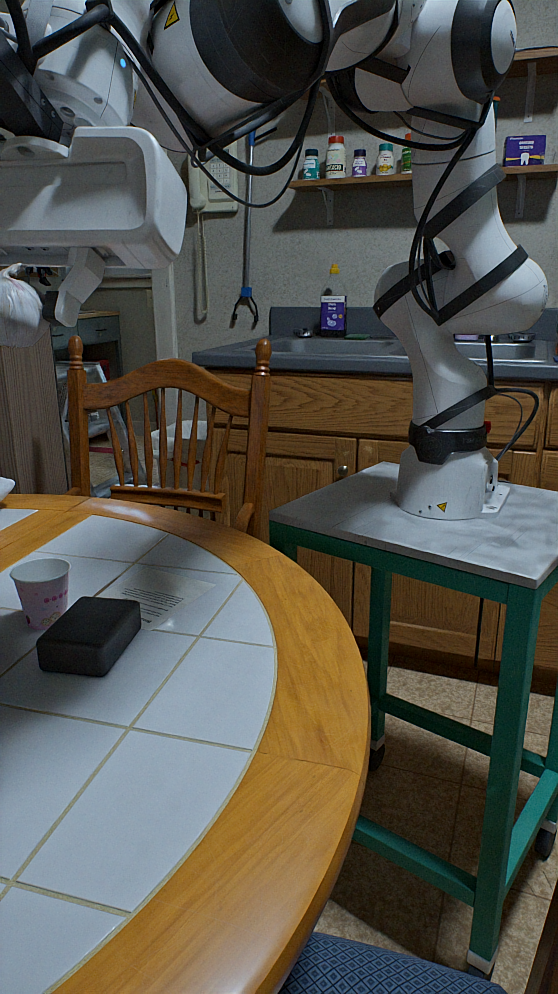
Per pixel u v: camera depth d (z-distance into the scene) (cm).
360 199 218.2
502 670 89.5
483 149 85.2
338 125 214.1
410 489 106.9
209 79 46.8
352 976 61.8
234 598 76.4
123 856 42.3
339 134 214.8
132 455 140.6
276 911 38.5
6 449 148.5
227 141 54.7
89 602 68.1
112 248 41.3
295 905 39.0
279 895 39.5
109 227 40.7
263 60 44.1
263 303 240.4
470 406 98.9
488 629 180.7
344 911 122.1
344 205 220.5
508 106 195.9
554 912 58.6
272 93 46.7
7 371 144.2
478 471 102.7
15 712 56.6
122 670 62.5
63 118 44.1
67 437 254.1
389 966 63.1
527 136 187.6
